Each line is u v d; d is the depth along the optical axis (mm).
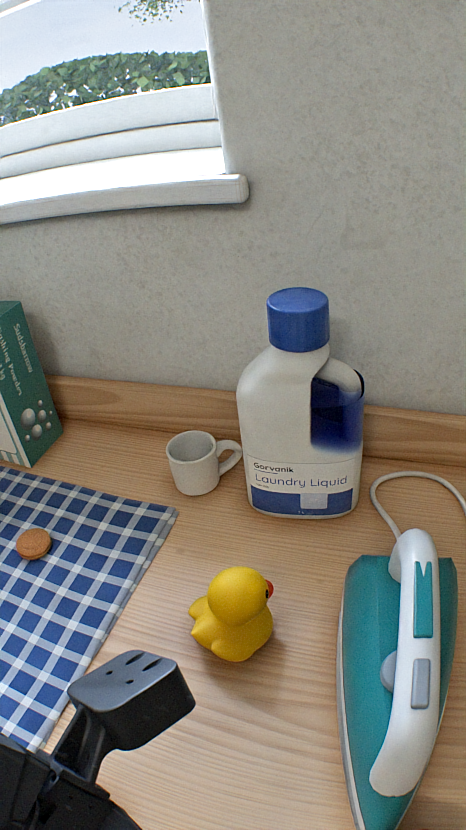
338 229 513
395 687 291
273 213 526
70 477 690
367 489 613
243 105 460
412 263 508
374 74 399
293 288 487
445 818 292
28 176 772
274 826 317
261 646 465
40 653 471
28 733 395
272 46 410
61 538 599
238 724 401
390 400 619
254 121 468
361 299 553
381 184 468
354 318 570
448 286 508
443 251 487
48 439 742
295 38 398
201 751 382
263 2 380
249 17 395
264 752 376
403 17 350
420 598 327
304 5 372
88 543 590
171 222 568
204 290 611
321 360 480
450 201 452
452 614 394
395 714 275
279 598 508
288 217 523
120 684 212
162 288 627
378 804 280
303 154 475
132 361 713
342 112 434
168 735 397
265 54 418
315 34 390
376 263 522
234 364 662
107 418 769
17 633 492
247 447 548
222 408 686
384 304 547
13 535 609
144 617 505
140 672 219
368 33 373
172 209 559
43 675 449
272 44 409
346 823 309
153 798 346
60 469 706
